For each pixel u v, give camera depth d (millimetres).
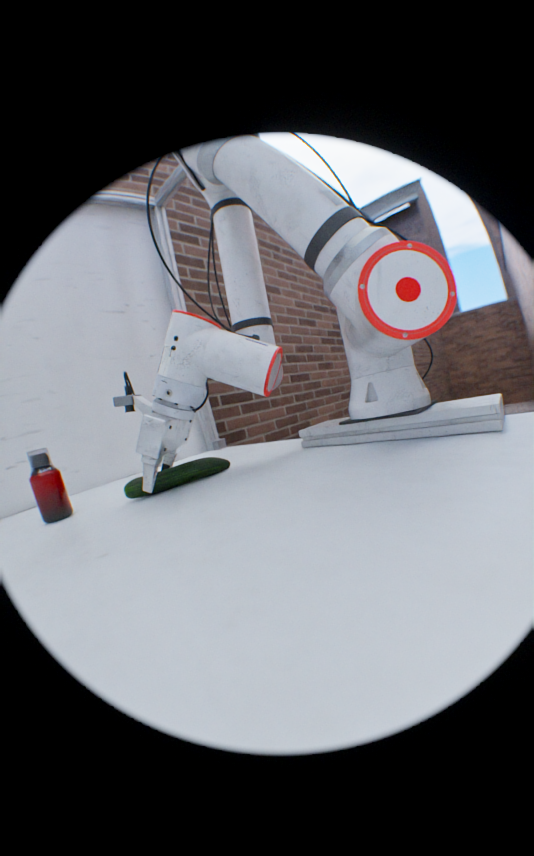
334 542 183
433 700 68
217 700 87
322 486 307
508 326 4620
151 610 150
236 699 86
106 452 798
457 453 304
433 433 409
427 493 222
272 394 1536
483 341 4989
